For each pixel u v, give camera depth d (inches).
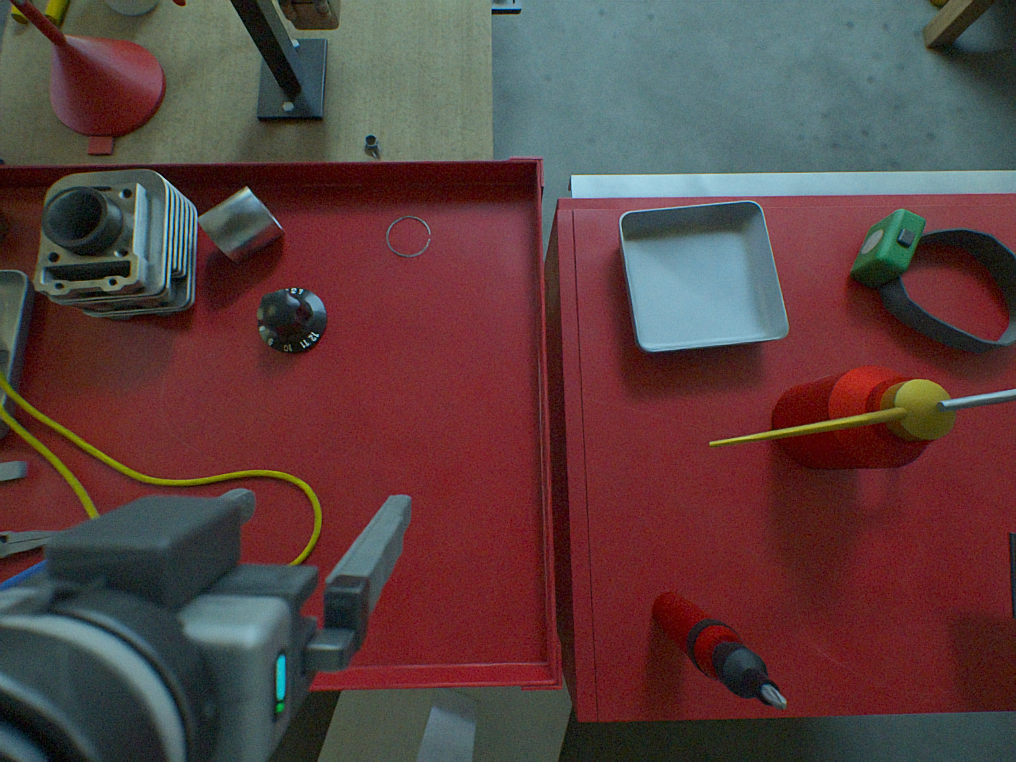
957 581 15.52
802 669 14.98
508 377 16.26
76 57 18.36
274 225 15.98
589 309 17.18
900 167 55.61
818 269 17.56
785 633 15.17
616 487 15.99
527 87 57.18
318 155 20.00
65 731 3.23
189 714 4.18
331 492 15.48
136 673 3.94
